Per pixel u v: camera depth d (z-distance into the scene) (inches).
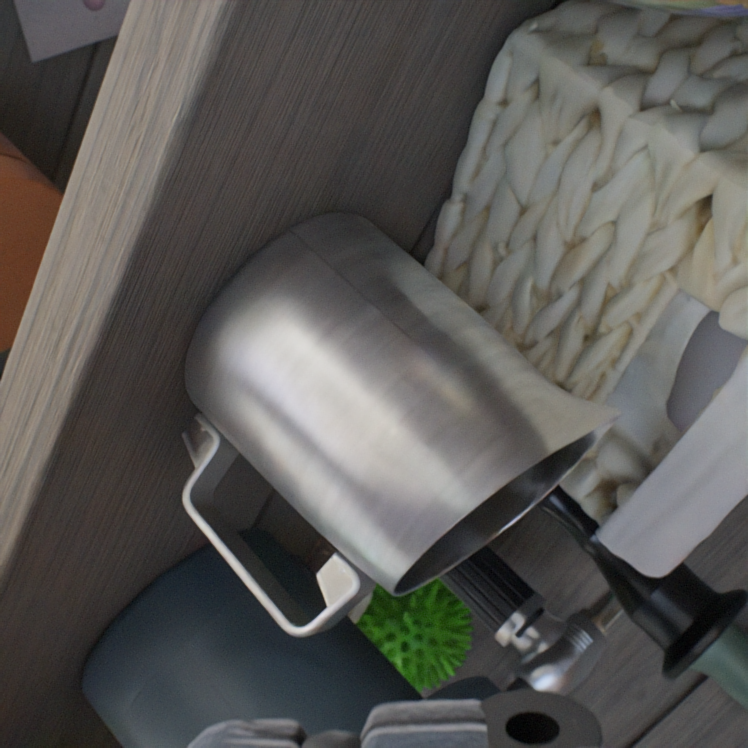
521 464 9.22
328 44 8.92
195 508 11.54
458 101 11.47
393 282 10.25
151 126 8.43
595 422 9.90
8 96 23.87
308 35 8.63
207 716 13.75
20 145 25.20
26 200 17.60
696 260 10.22
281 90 8.88
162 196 8.67
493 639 28.32
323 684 14.02
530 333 12.92
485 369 9.74
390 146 11.03
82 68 24.96
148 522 13.20
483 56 11.18
